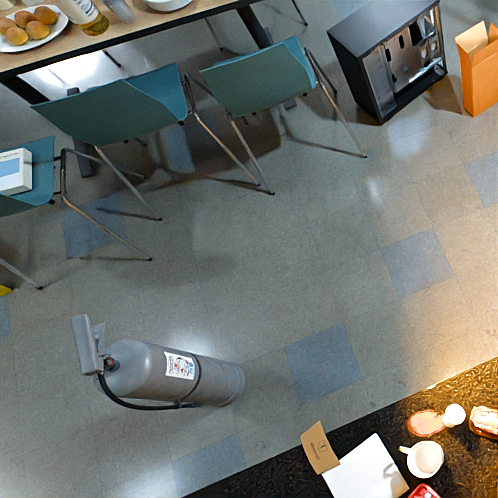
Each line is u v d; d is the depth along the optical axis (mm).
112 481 1902
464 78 2304
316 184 2374
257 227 2291
